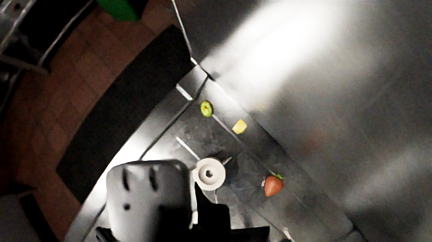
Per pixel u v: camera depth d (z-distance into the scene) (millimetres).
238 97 371
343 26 73
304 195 468
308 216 476
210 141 425
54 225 1130
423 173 101
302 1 77
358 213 343
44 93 1022
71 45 1026
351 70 94
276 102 234
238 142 434
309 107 175
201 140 422
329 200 480
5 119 931
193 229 147
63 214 1142
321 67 113
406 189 134
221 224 164
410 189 128
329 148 216
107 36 1081
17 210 757
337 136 176
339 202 412
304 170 450
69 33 1004
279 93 204
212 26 178
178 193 95
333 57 97
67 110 1087
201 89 412
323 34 87
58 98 1059
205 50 269
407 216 165
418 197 124
